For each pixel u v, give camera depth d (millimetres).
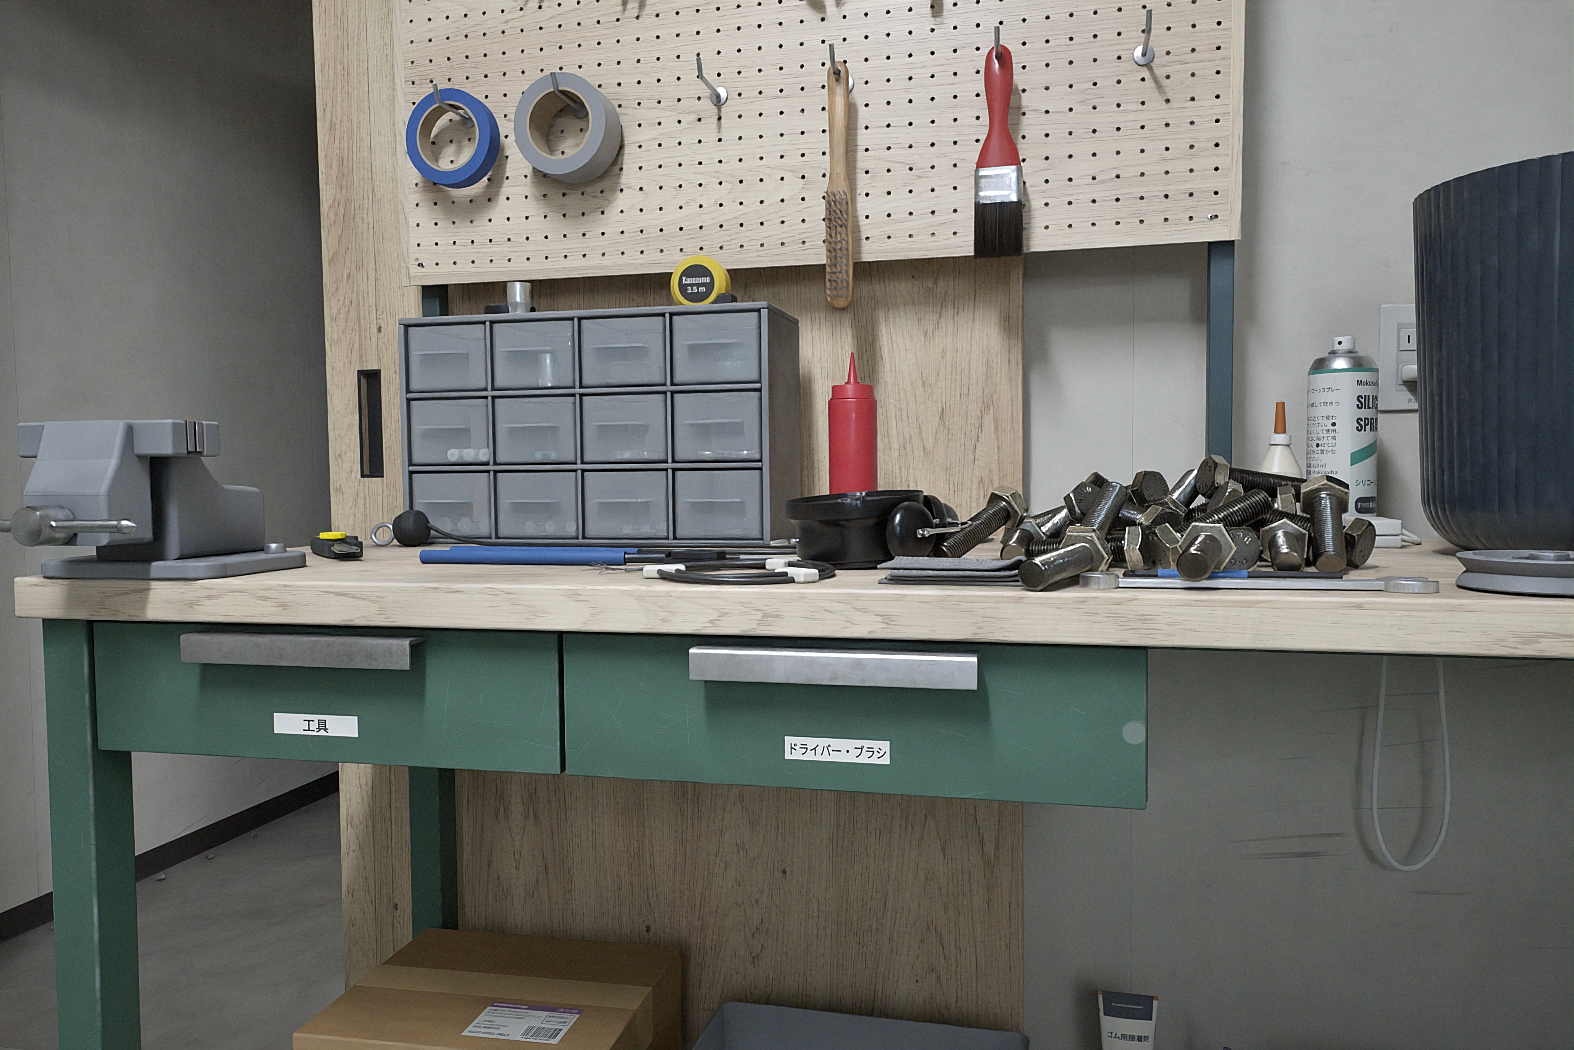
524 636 851
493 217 1410
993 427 1355
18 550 2325
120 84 2575
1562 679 1270
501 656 856
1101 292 1364
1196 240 1215
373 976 1244
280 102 3092
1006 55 1208
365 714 887
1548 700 1274
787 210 1320
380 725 885
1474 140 1262
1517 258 880
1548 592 682
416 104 1427
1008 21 1250
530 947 1313
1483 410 910
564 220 1388
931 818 1399
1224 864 1366
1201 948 1378
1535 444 881
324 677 894
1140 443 1363
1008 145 1212
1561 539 882
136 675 937
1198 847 1372
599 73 1366
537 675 850
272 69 3062
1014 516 969
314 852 2798
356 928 1605
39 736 2374
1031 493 1397
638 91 1356
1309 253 1307
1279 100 1306
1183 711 1368
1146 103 1220
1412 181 1278
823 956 1442
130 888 988
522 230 1402
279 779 3090
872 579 835
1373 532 875
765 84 1318
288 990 2058
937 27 1268
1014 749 767
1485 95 1257
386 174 1530
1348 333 1302
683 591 797
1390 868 1322
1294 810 1344
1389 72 1278
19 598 936
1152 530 862
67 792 953
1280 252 1315
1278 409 1215
